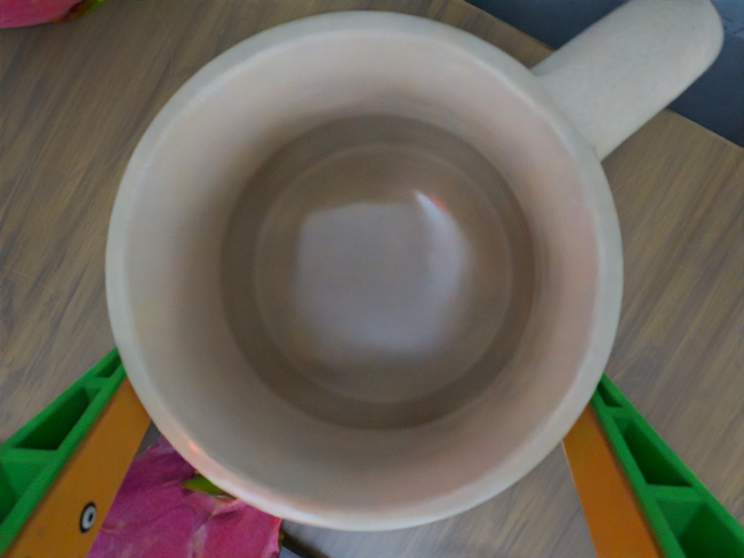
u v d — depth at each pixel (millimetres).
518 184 111
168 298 95
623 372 172
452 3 176
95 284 186
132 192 86
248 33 181
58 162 187
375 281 171
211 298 120
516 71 81
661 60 79
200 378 96
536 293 119
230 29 182
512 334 137
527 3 248
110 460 84
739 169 169
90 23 186
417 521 83
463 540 177
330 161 159
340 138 145
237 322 138
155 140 85
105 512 83
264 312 160
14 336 189
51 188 187
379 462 97
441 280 169
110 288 86
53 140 187
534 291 122
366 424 133
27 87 188
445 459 90
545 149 85
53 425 81
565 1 231
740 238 169
